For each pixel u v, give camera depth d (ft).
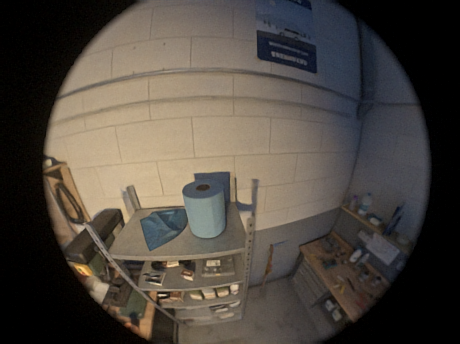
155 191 2.497
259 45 1.998
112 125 1.875
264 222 3.458
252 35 1.904
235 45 1.927
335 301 3.210
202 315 2.684
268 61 2.146
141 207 2.529
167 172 2.438
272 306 3.886
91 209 2.210
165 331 2.173
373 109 2.754
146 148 2.193
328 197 3.845
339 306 2.936
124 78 1.519
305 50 2.177
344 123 3.049
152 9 1.296
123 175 2.221
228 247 1.727
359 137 3.388
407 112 1.796
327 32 2.078
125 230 1.808
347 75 2.586
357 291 2.156
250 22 1.791
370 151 3.088
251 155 2.726
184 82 1.986
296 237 4.133
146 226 1.994
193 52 1.827
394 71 1.797
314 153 3.100
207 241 1.824
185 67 1.895
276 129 2.662
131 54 1.545
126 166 2.187
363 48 2.157
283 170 3.033
